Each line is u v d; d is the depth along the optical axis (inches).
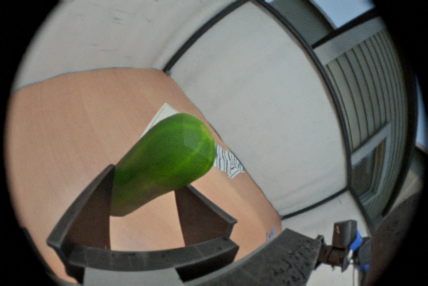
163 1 6.82
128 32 8.43
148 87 16.95
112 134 9.32
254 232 18.88
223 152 24.90
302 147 22.73
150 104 15.74
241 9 13.36
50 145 3.15
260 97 21.77
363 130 16.16
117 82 11.89
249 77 20.61
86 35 3.65
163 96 19.11
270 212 29.39
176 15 10.56
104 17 3.61
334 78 15.46
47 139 2.90
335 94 14.17
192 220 2.33
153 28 10.80
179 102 22.20
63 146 4.39
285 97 19.78
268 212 28.32
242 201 21.53
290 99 19.55
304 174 25.40
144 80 16.83
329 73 15.77
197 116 24.88
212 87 23.66
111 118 9.77
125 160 2.42
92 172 6.27
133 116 12.45
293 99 19.35
